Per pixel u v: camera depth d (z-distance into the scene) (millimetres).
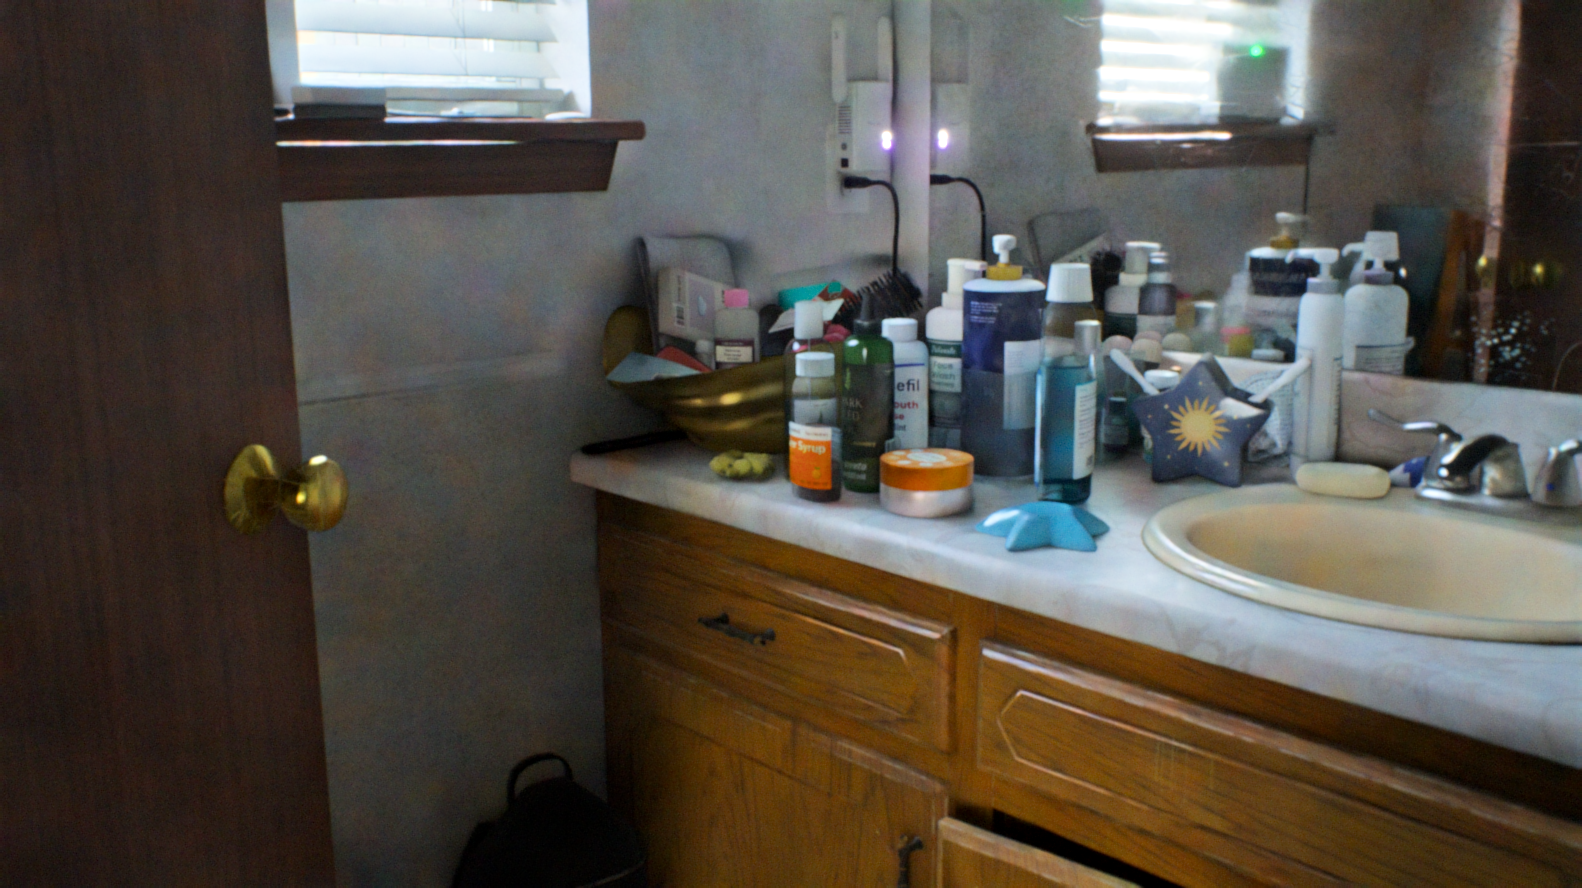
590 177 1699
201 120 944
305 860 1094
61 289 839
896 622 1401
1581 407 1412
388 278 1559
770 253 1930
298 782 1081
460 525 1663
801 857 1556
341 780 1605
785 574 1533
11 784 822
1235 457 1519
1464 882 1013
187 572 953
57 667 851
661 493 1624
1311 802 1093
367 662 1607
